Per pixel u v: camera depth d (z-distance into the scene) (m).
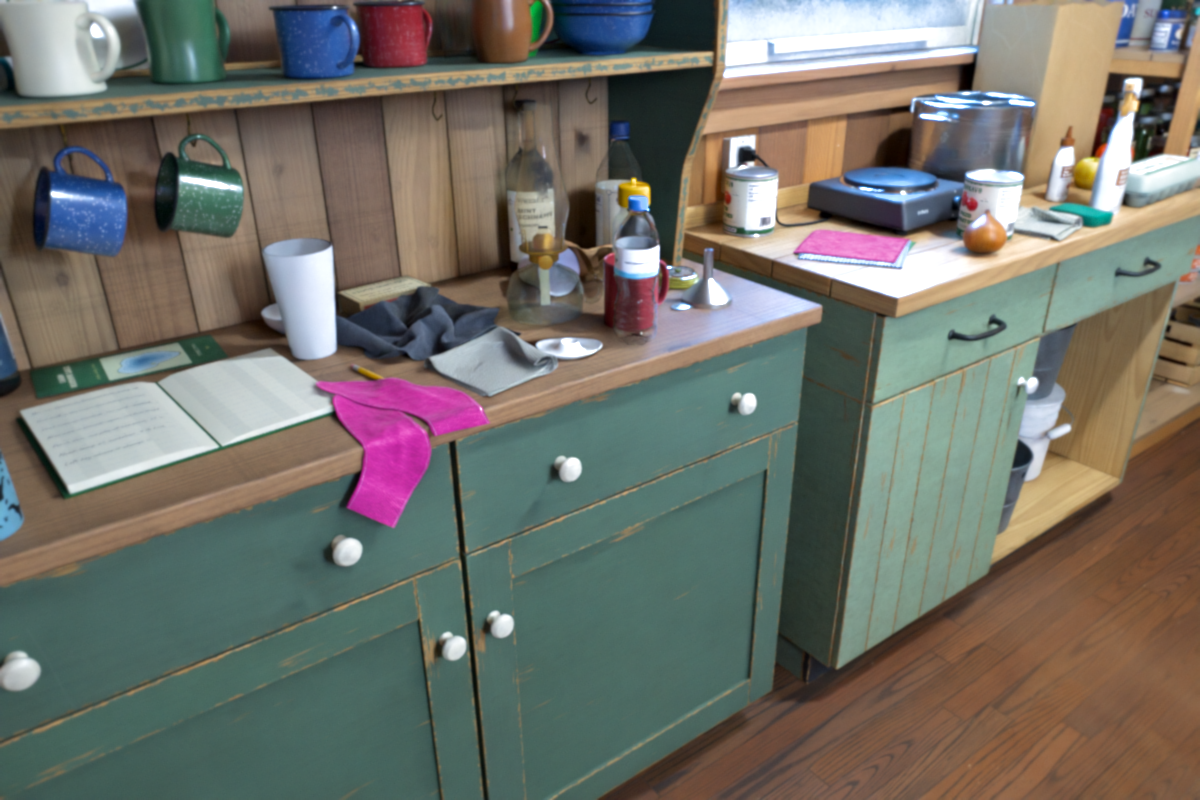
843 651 1.792
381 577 1.094
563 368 1.194
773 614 1.662
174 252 1.266
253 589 0.995
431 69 1.170
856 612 1.768
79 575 0.875
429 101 1.412
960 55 2.104
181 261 1.276
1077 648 1.986
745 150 1.817
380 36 1.168
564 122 1.573
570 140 1.593
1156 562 2.268
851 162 2.094
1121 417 2.389
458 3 1.385
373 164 1.394
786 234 1.783
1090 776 1.672
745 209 1.743
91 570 0.881
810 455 1.693
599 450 1.242
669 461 1.337
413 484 1.056
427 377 1.171
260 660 1.033
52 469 0.957
